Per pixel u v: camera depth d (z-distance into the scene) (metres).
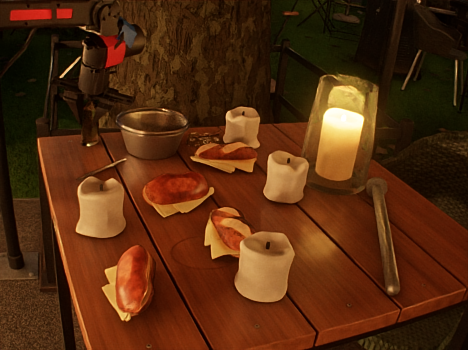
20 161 2.694
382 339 1.117
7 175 1.701
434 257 0.871
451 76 5.738
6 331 1.570
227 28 1.958
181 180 0.926
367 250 0.873
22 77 3.960
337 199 1.026
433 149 1.492
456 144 1.466
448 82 5.440
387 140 3.559
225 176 1.064
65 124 3.205
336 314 0.717
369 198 1.045
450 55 4.456
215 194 0.993
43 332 1.603
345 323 0.701
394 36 2.262
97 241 0.810
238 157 1.085
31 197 2.363
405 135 1.970
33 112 3.310
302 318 0.703
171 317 0.676
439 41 4.409
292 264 0.817
